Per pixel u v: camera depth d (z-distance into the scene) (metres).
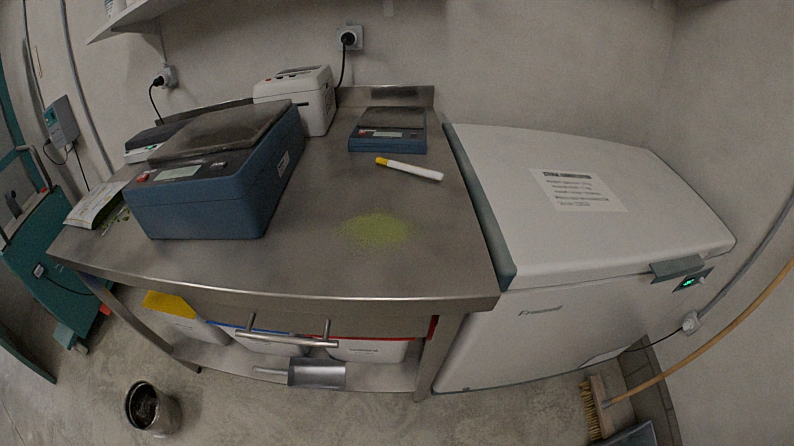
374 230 0.367
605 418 0.641
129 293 1.160
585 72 0.676
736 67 0.243
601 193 0.476
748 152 0.285
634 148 0.710
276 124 0.407
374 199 0.421
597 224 0.401
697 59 0.405
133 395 0.607
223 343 0.801
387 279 0.306
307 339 0.343
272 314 0.370
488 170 0.530
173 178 0.291
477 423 0.805
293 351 0.760
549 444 0.685
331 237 0.358
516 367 0.679
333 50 0.681
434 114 0.728
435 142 0.581
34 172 0.538
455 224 0.376
